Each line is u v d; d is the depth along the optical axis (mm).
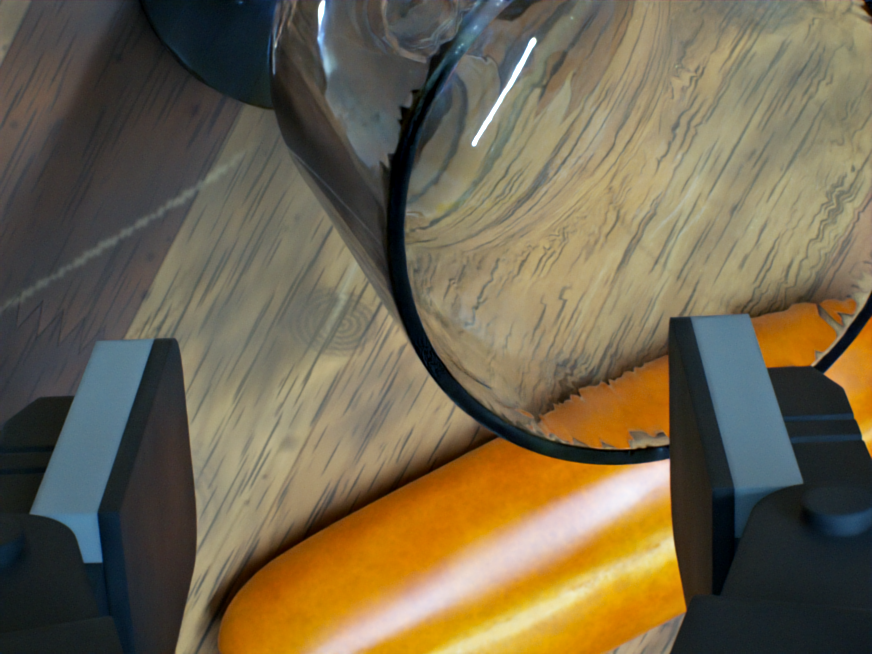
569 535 414
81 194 390
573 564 415
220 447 418
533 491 415
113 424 178
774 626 131
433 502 416
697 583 178
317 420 423
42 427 188
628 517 416
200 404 413
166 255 400
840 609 133
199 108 392
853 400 427
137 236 397
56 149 386
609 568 419
